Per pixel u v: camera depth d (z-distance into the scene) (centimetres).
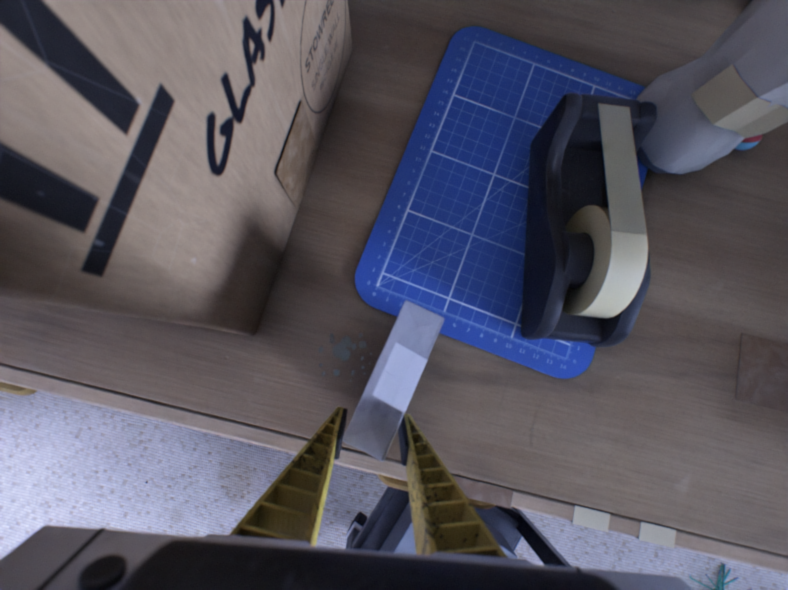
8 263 8.2
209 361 24.5
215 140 14.4
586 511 24.0
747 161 28.3
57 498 102.6
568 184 24.7
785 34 17.0
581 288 21.4
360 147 27.2
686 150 24.1
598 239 20.2
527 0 29.7
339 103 27.7
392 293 25.4
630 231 19.1
